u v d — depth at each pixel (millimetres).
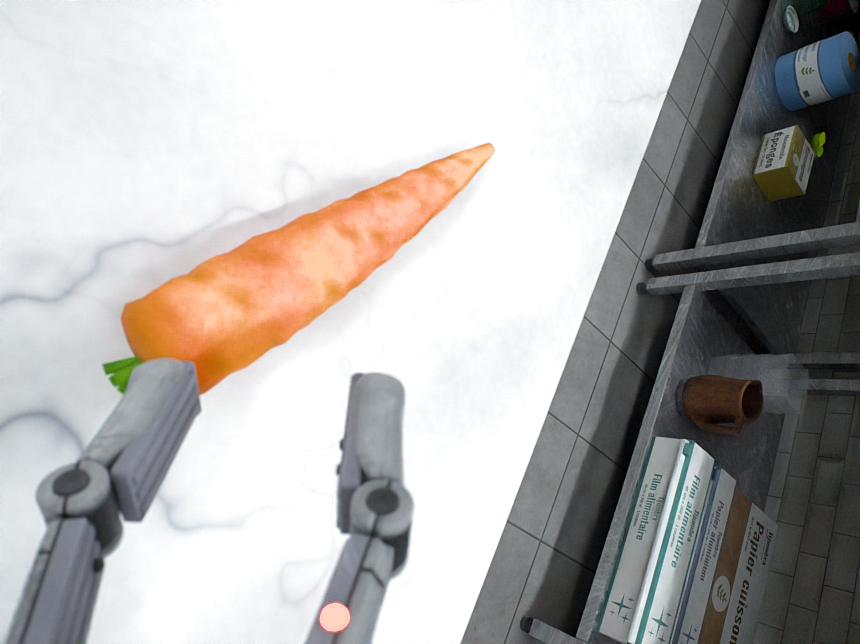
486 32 282
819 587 1640
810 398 1944
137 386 132
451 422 257
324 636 90
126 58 189
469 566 258
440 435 253
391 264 243
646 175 1901
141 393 130
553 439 1581
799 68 1996
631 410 1784
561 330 301
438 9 266
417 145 255
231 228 206
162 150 194
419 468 246
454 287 262
